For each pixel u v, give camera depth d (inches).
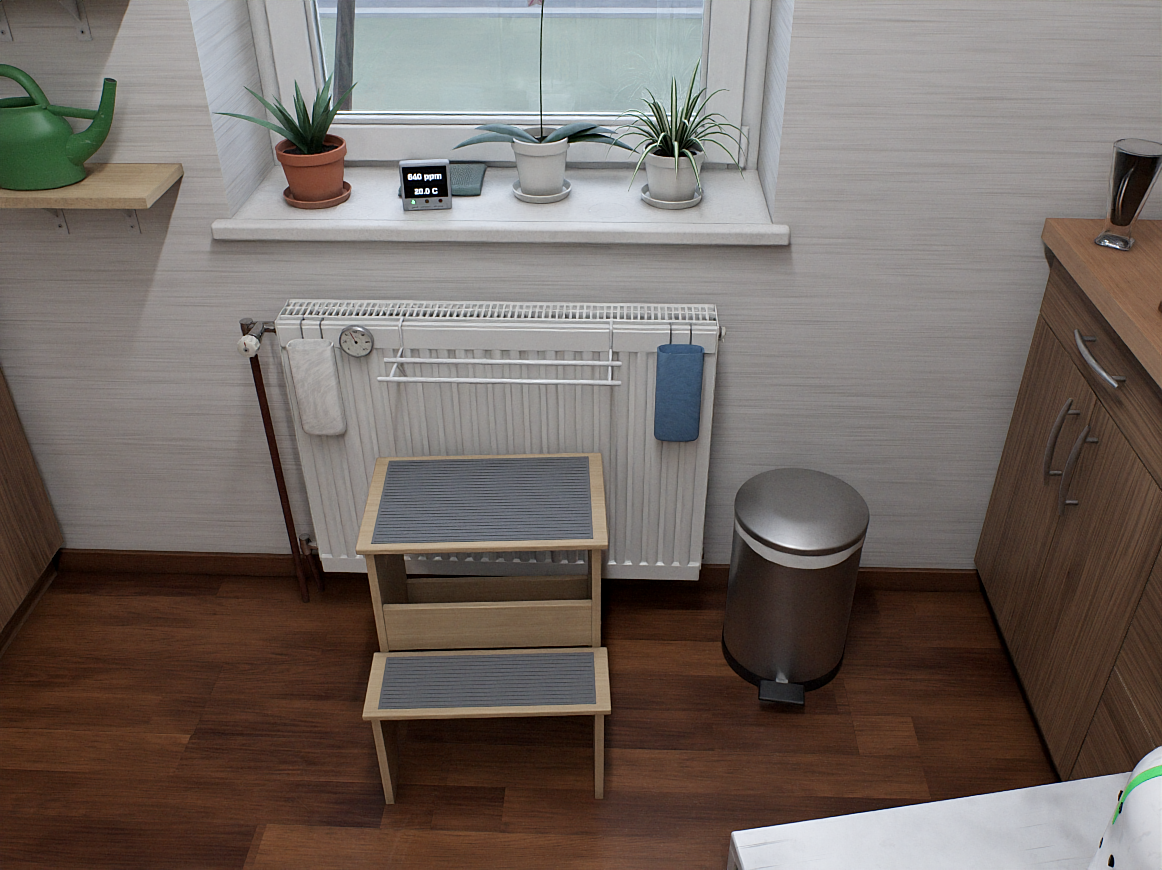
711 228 73.93
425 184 75.75
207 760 77.98
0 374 82.98
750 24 77.65
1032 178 72.06
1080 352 69.67
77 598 92.71
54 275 79.38
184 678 84.80
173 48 69.51
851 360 80.69
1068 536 71.03
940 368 80.75
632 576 86.64
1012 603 81.01
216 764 77.68
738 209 76.80
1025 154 71.14
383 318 75.28
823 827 31.72
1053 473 72.38
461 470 75.13
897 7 66.22
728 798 74.99
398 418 78.81
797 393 82.55
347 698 82.99
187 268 78.61
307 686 84.05
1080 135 70.25
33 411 86.56
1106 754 64.71
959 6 66.02
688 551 84.95
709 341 74.03
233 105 76.20
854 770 76.92
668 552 85.05
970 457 85.27
